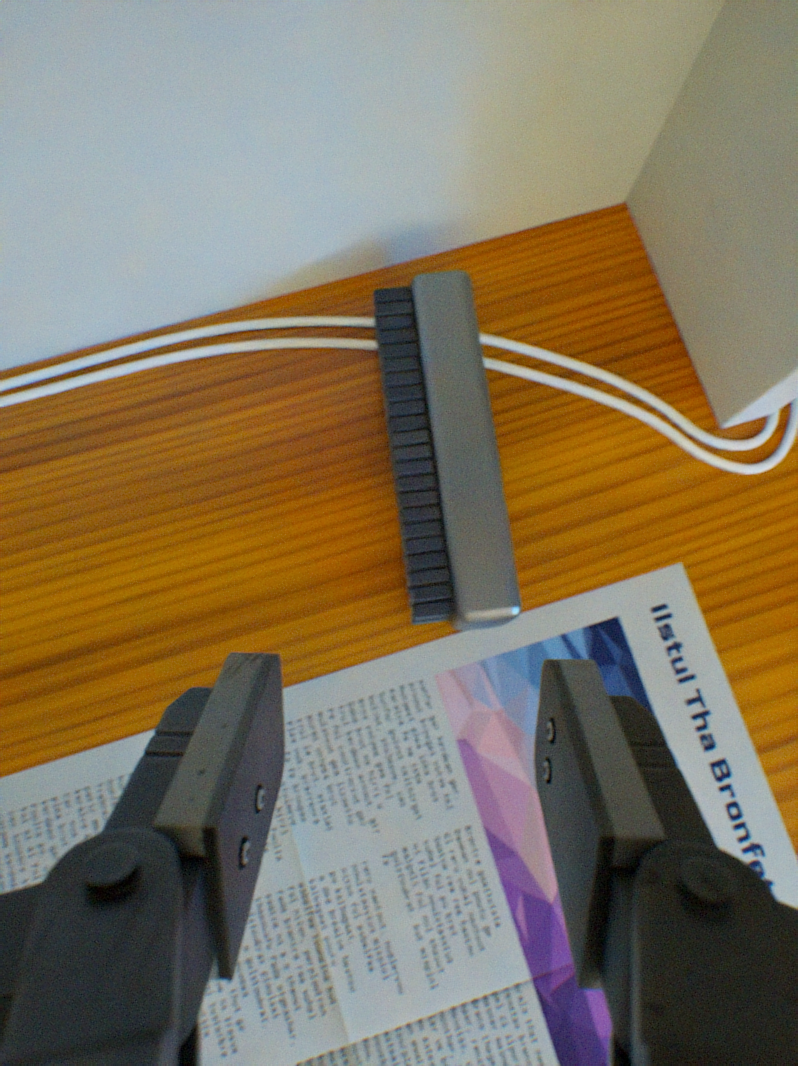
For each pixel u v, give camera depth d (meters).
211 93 0.179
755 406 0.248
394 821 0.238
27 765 0.239
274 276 0.261
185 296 0.256
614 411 0.268
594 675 0.104
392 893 0.234
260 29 0.167
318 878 0.234
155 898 0.068
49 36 0.154
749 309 0.231
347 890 0.233
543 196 0.265
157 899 0.068
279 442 0.262
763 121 0.201
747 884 0.070
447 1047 0.225
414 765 0.241
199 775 0.084
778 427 0.268
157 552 0.253
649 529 0.260
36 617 0.248
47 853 0.233
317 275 0.269
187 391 0.265
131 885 0.069
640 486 0.263
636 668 0.250
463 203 0.254
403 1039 0.226
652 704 0.247
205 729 0.092
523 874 0.236
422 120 0.210
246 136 0.196
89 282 0.233
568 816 0.092
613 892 0.077
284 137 0.200
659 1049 0.052
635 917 0.069
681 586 0.256
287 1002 0.227
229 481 0.259
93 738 0.241
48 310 0.240
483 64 0.197
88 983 0.060
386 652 0.249
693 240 0.249
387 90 0.195
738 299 0.234
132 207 0.208
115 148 0.186
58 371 0.263
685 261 0.257
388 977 0.229
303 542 0.255
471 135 0.222
